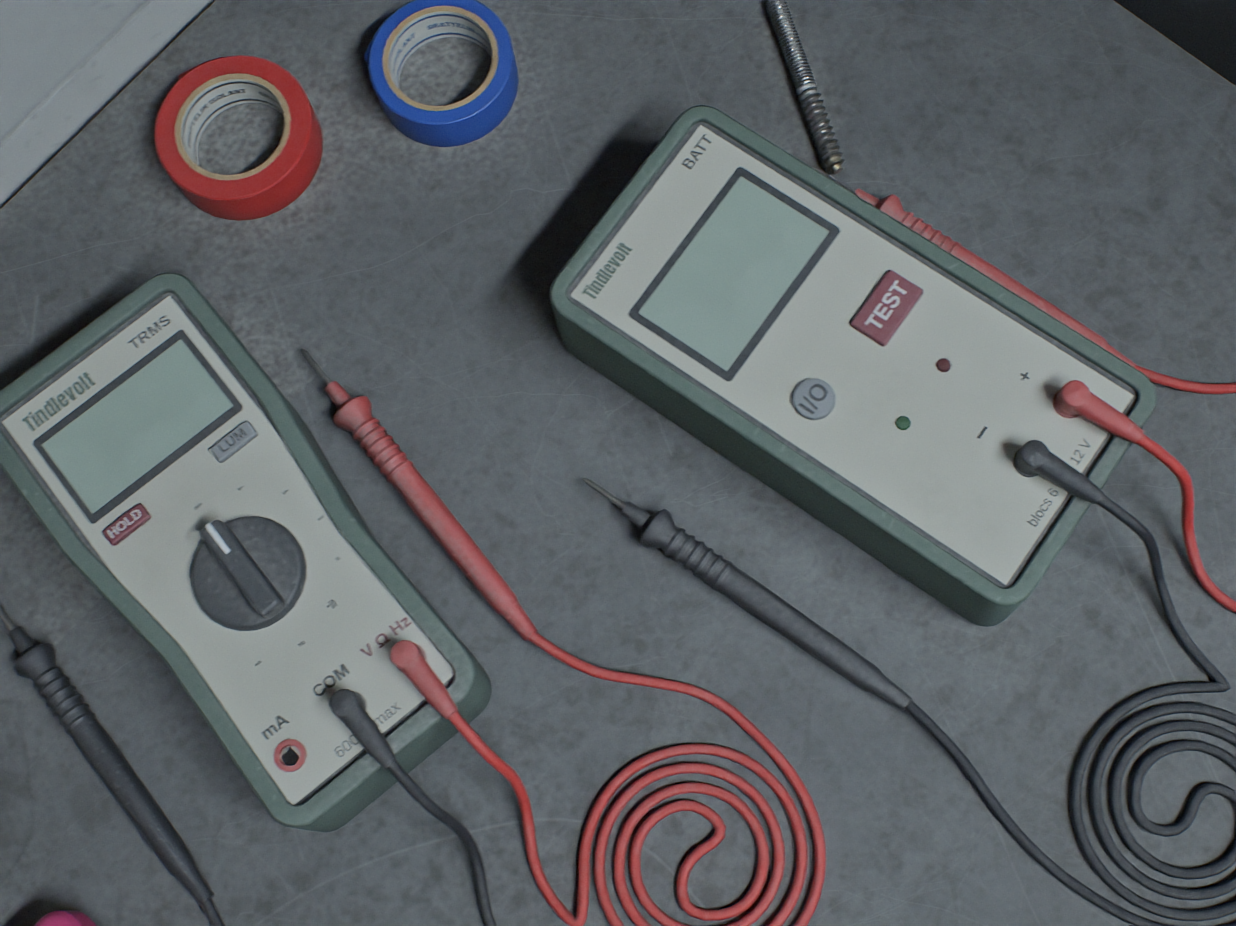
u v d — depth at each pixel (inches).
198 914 20.71
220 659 19.96
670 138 21.28
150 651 21.67
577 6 23.87
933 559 19.57
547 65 23.64
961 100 23.07
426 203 23.17
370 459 22.19
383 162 23.39
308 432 21.61
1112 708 20.68
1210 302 22.04
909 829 20.44
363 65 23.83
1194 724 20.43
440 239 23.01
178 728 21.37
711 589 21.42
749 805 20.64
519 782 19.98
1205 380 21.75
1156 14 25.70
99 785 21.23
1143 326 22.01
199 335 21.13
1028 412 20.08
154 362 21.06
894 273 20.58
